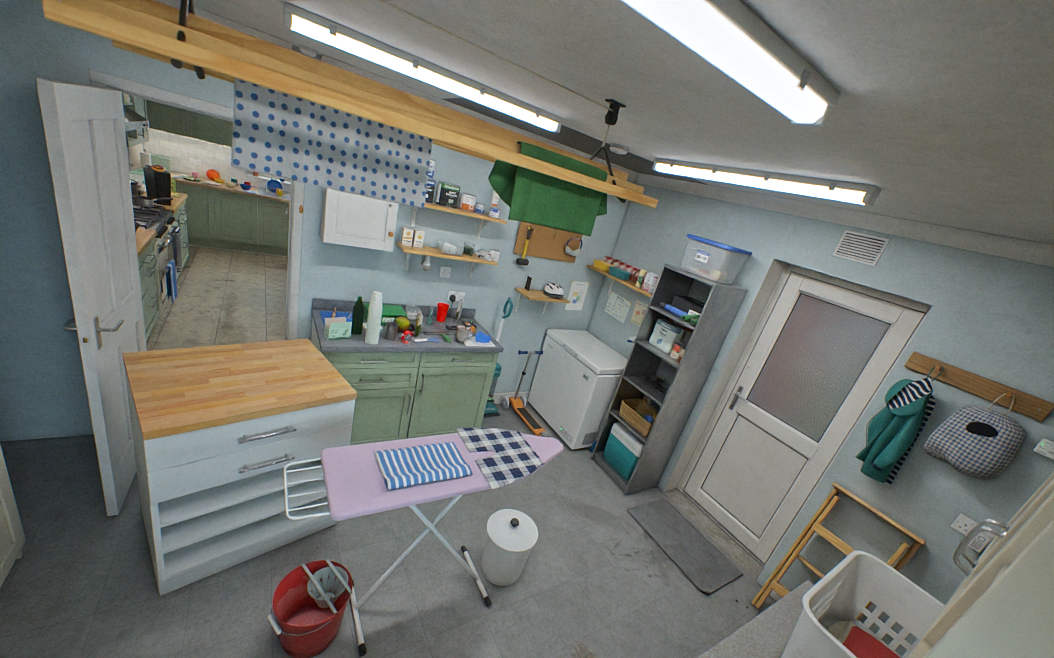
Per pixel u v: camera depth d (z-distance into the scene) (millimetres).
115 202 1966
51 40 1786
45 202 1983
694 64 931
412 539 2408
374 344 2567
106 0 733
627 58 1011
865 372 2489
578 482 3294
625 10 773
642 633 2246
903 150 1103
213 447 1645
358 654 1803
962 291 2008
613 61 1060
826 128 1104
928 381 2032
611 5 769
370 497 1503
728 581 2738
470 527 2599
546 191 1326
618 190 1386
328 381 2026
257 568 2025
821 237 2515
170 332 3726
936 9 534
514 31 1048
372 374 2654
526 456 1967
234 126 1046
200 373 1821
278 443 1838
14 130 1841
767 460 2981
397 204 2638
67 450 2348
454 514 2661
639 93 1273
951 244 2038
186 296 4443
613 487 3353
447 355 2884
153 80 1987
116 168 1966
